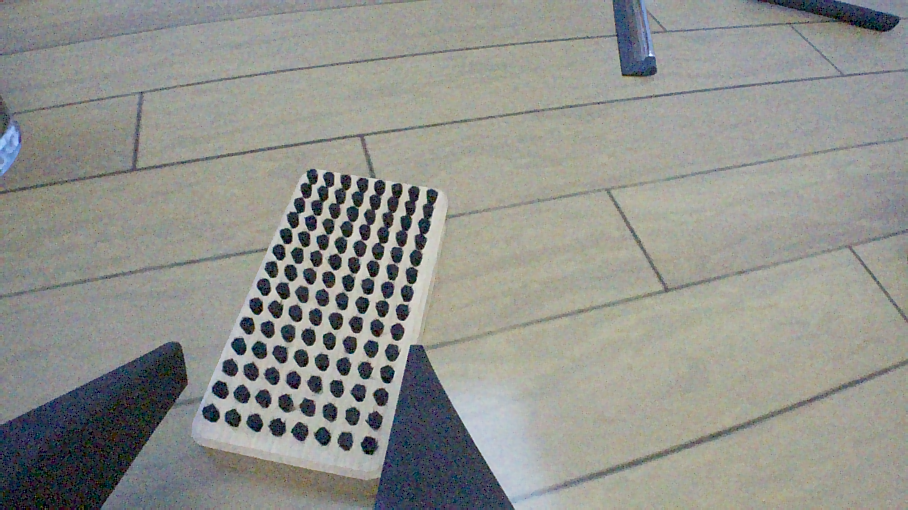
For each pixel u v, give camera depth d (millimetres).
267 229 251
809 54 380
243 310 200
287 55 329
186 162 272
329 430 177
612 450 202
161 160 272
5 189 253
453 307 234
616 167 292
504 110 313
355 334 198
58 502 101
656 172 292
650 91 335
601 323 235
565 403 212
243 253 242
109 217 248
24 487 92
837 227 279
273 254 213
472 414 207
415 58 336
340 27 351
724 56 367
